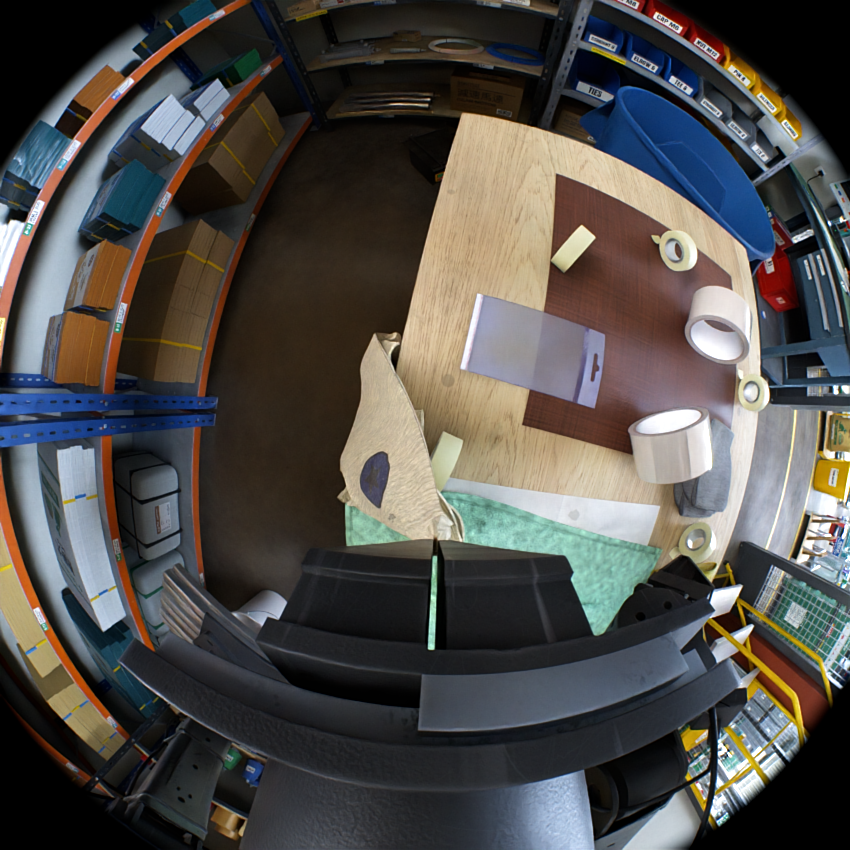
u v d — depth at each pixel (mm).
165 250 746
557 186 252
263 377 1139
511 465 279
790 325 687
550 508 279
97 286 412
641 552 270
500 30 375
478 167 258
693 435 174
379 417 278
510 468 280
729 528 260
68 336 357
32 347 344
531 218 260
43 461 397
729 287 235
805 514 892
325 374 1119
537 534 278
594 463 273
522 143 250
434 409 281
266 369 1136
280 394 1137
